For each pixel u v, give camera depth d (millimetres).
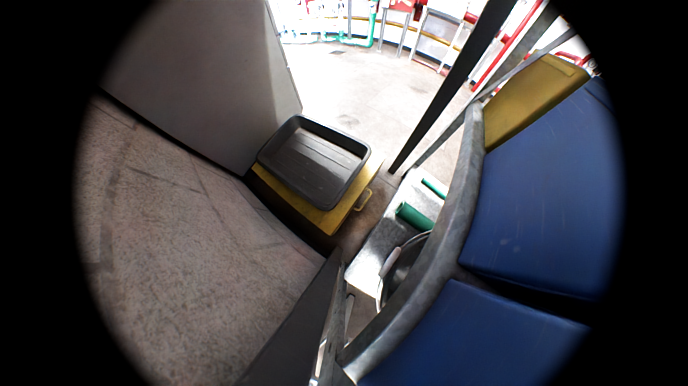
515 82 72
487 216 88
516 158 70
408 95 857
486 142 132
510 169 76
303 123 532
